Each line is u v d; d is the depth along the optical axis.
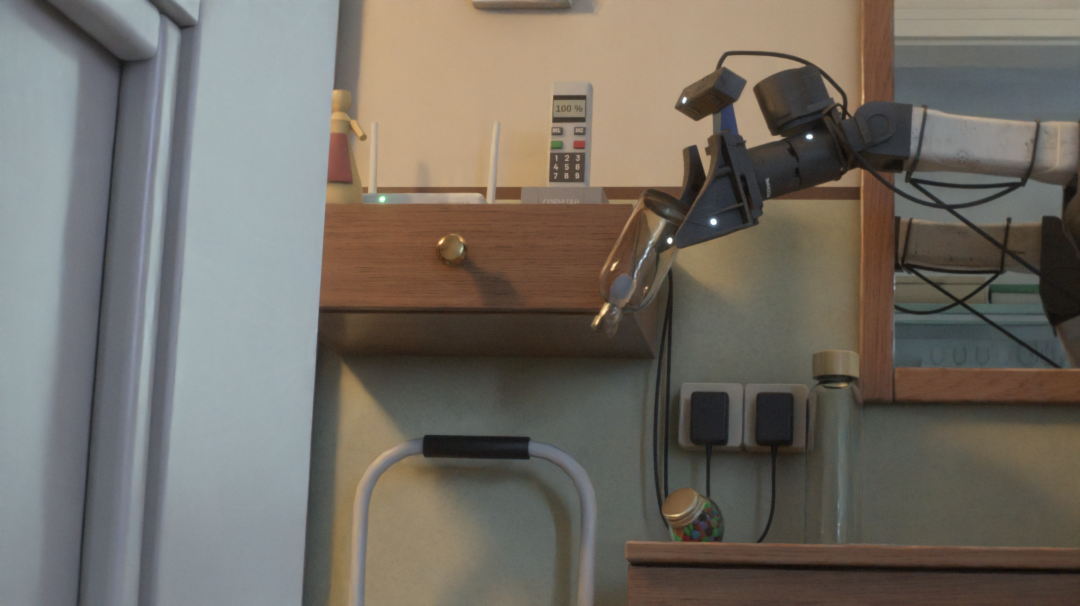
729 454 2.470
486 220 2.305
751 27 2.575
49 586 0.545
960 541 2.407
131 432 0.567
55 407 0.550
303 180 0.691
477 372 2.538
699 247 2.528
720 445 2.439
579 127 2.417
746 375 2.487
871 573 2.054
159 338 0.587
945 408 2.442
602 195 2.368
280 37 0.670
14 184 0.528
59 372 0.553
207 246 0.610
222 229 0.621
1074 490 2.399
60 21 0.554
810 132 2.256
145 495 0.576
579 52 2.602
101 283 0.579
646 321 2.401
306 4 0.694
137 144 0.583
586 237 2.284
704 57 2.576
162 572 0.575
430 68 2.628
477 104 2.609
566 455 2.403
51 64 0.549
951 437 2.434
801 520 2.441
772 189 2.230
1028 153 2.235
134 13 0.569
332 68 0.720
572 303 2.271
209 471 0.609
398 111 2.623
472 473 2.513
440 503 2.511
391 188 2.603
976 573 2.039
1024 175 2.254
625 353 2.483
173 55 0.596
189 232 0.596
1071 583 2.022
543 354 2.510
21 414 0.531
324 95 0.712
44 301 0.545
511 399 2.524
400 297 2.302
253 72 0.646
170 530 0.581
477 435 2.521
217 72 0.617
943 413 2.441
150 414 0.579
